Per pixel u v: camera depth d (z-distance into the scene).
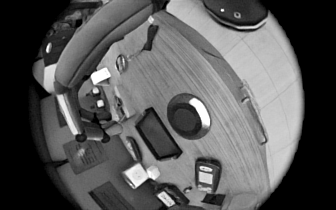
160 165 0.345
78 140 0.079
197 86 0.179
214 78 0.155
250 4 0.309
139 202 0.374
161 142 0.274
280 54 0.428
